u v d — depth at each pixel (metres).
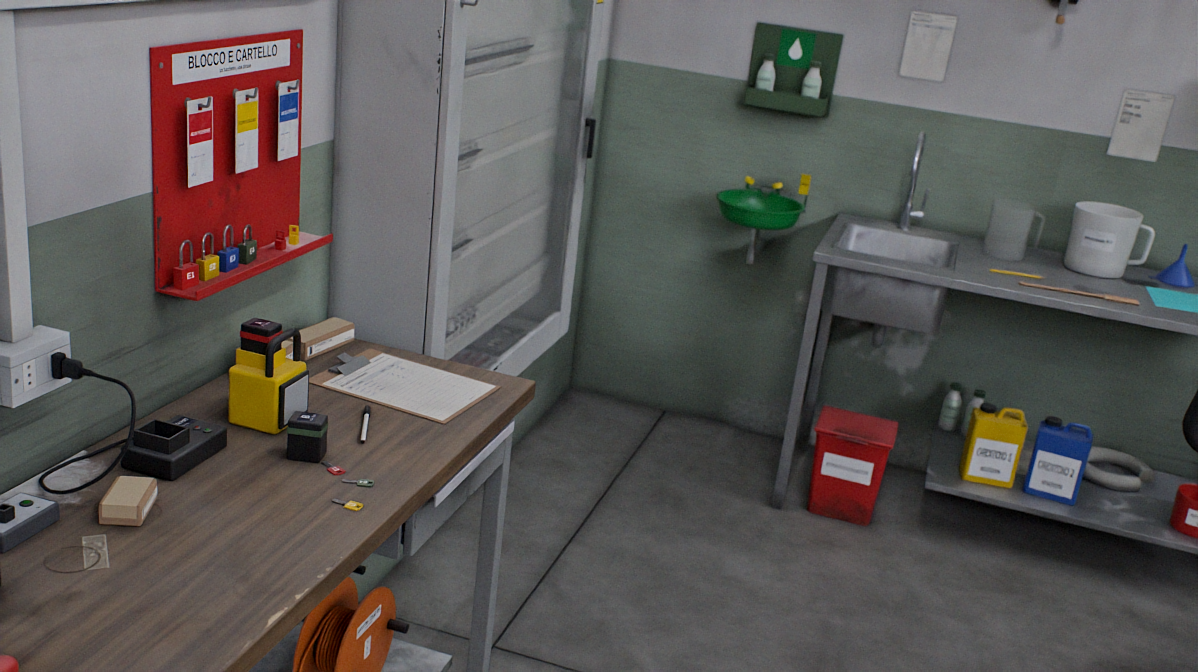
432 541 3.622
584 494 4.011
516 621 3.288
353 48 2.544
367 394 2.366
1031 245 4.142
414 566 3.483
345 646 2.400
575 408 4.655
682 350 4.647
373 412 2.301
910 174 3.923
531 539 3.700
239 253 2.310
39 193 1.834
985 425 3.871
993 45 3.989
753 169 4.350
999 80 4.015
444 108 2.523
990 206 4.144
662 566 3.644
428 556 3.542
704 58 4.283
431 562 3.513
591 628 3.299
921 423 4.449
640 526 3.855
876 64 4.115
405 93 2.540
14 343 1.816
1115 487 4.007
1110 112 3.946
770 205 4.267
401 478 2.070
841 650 3.348
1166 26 3.826
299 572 1.769
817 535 3.942
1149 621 3.702
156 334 2.175
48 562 1.724
